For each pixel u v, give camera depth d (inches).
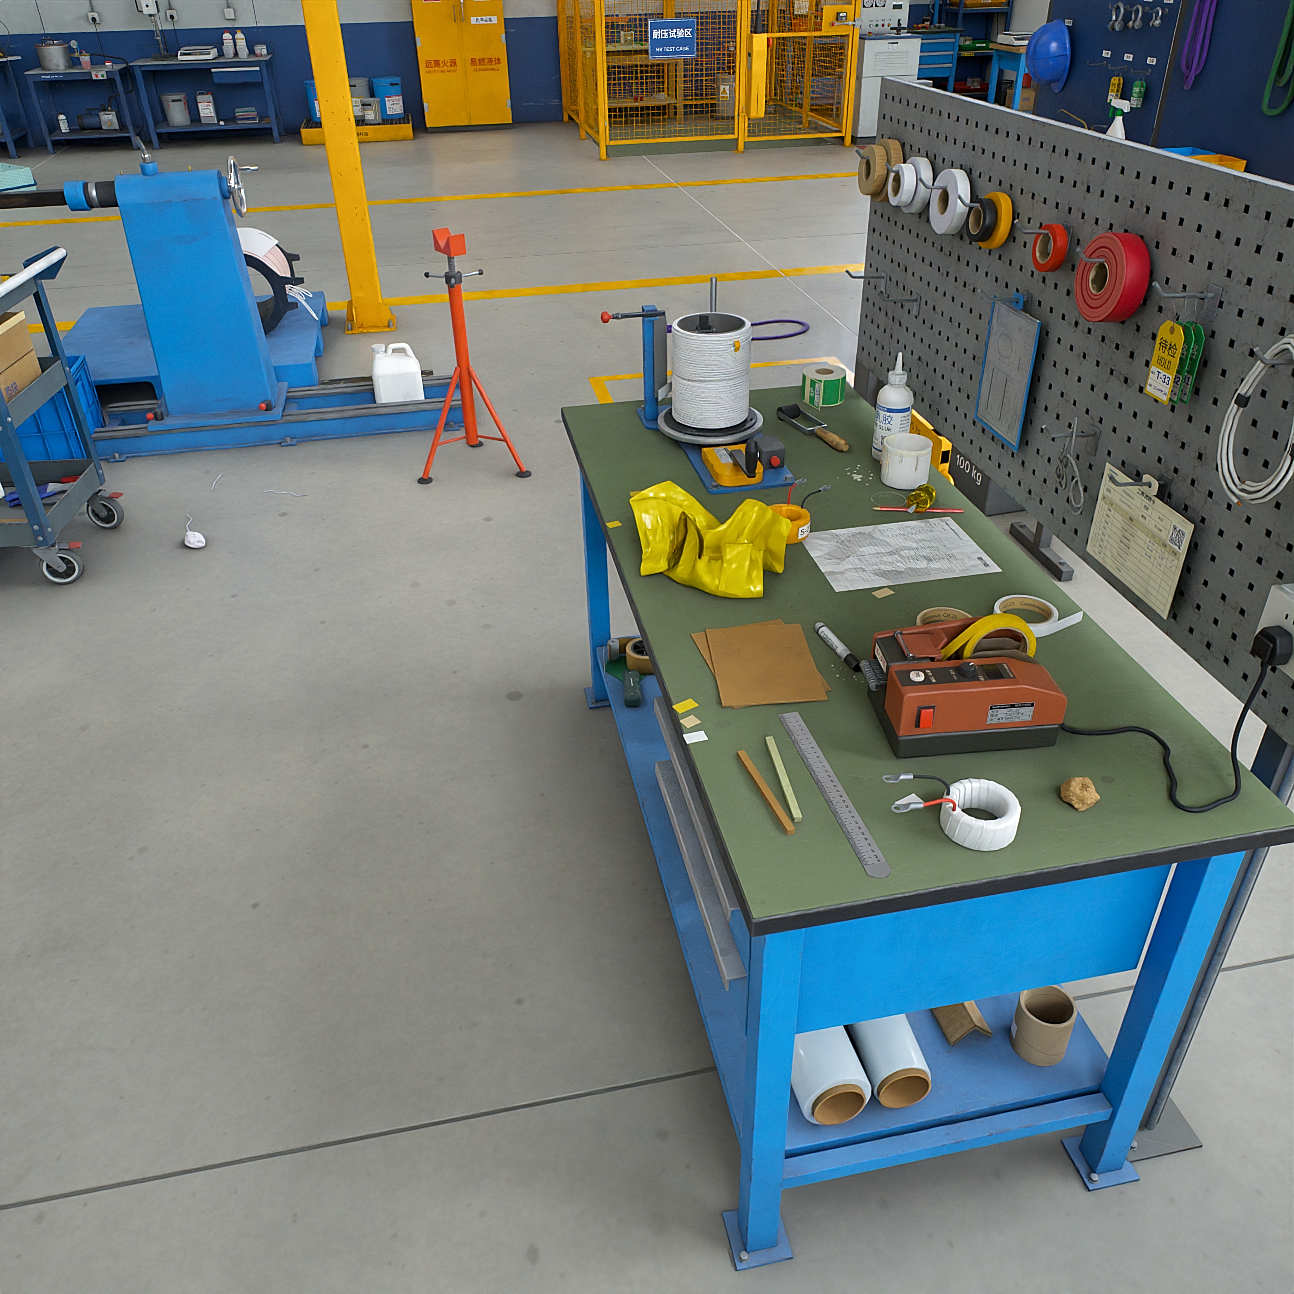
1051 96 204.51
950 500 81.15
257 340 167.75
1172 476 58.74
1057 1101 67.27
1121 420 62.57
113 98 433.68
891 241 90.40
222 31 429.08
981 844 50.03
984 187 74.43
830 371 98.41
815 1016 57.85
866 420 94.67
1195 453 56.70
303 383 191.60
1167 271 57.05
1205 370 55.16
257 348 167.95
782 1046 55.05
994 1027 70.78
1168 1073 68.71
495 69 439.37
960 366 81.15
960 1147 64.80
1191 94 167.95
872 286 95.47
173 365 166.71
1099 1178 69.17
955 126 77.32
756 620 67.49
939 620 67.11
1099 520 64.34
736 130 391.67
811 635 65.95
